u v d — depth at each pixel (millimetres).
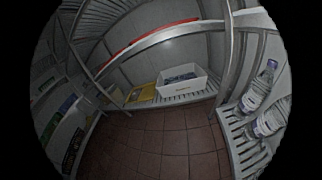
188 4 268
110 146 478
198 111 513
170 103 469
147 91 705
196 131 395
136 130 588
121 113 890
